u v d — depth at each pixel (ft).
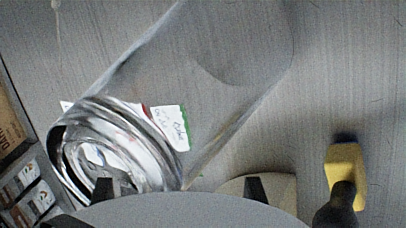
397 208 0.921
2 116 5.670
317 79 0.826
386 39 0.706
